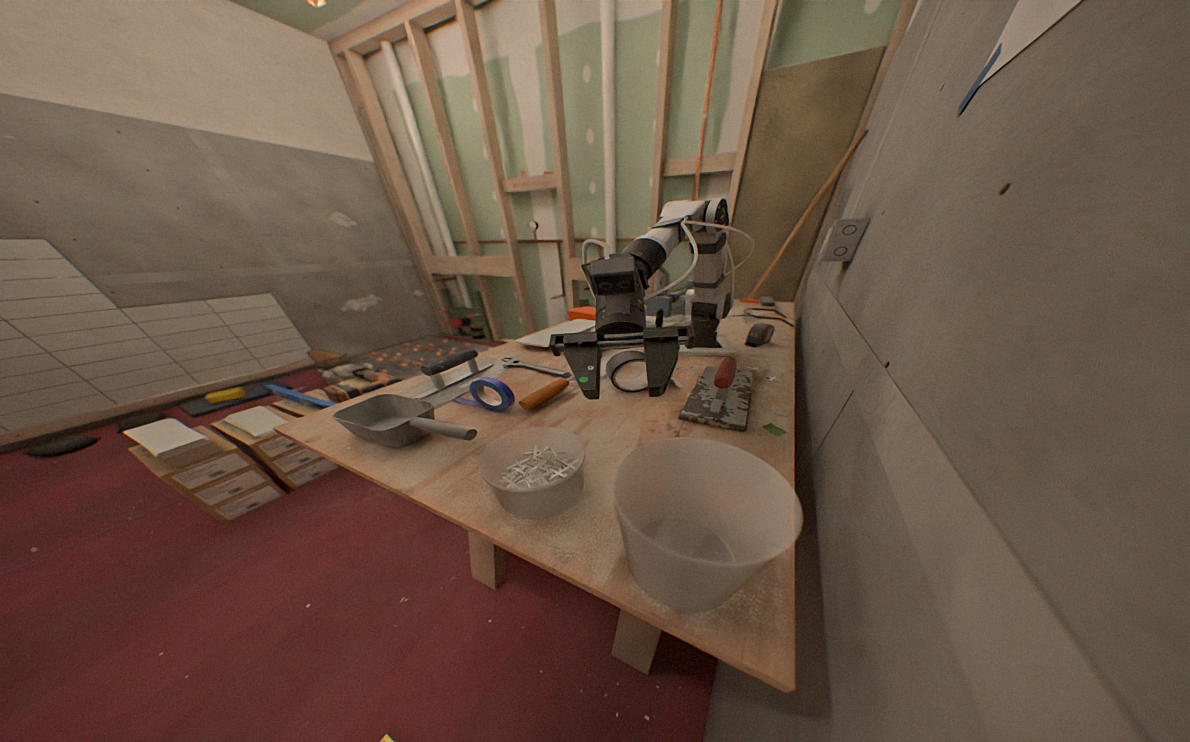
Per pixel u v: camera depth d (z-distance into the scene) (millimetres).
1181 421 95
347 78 2085
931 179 362
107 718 632
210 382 1944
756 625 227
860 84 1176
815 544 353
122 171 1513
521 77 1757
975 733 124
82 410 1594
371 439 430
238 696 660
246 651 733
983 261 217
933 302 266
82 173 1432
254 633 767
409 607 818
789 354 762
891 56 1103
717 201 468
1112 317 124
